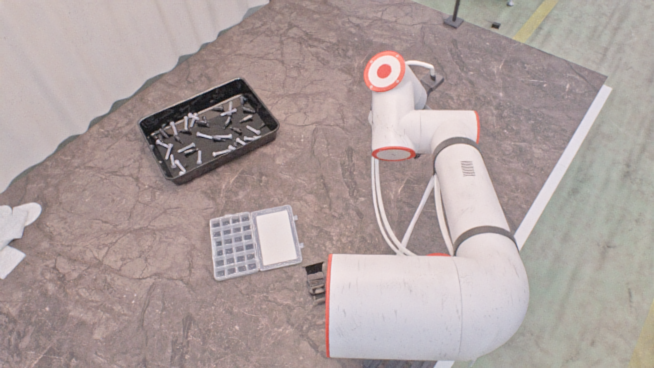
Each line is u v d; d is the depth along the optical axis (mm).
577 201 2102
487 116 1477
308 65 1658
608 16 2945
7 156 1344
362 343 473
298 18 1835
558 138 1412
